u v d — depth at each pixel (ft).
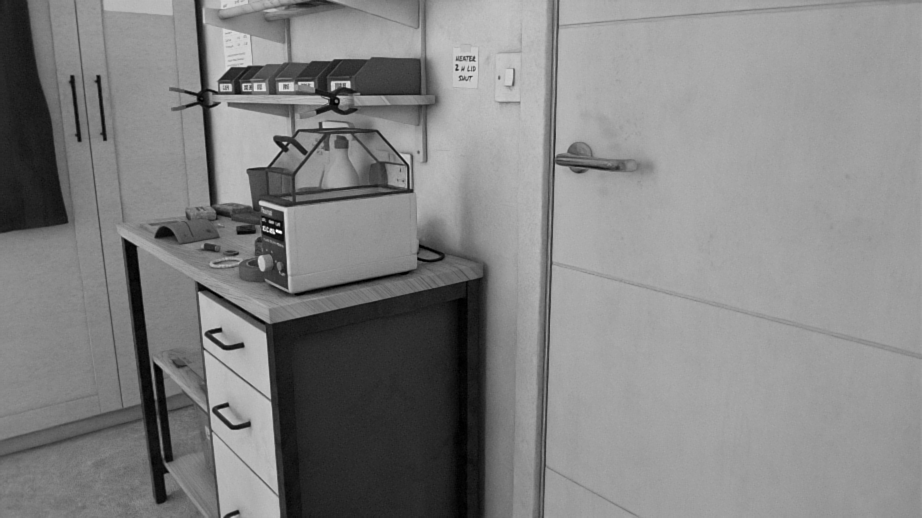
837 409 2.916
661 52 3.314
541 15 3.773
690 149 3.275
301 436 3.973
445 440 4.705
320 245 3.785
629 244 3.635
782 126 2.920
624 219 3.636
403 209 4.092
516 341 4.335
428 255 4.699
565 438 4.221
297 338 3.843
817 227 2.871
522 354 4.309
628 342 3.737
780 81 2.897
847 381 2.867
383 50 5.064
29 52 6.427
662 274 3.504
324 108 4.140
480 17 4.226
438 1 4.508
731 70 3.057
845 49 2.678
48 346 7.190
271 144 6.741
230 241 5.132
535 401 4.283
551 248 4.083
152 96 7.406
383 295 4.016
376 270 4.045
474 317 4.528
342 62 4.598
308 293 3.826
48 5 6.635
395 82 4.514
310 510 4.105
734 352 3.256
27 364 7.090
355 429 4.209
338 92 4.179
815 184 2.850
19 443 7.292
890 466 2.778
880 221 2.677
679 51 3.240
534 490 4.425
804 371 3.005
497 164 4.311
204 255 4.699
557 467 4.315
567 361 4.111
